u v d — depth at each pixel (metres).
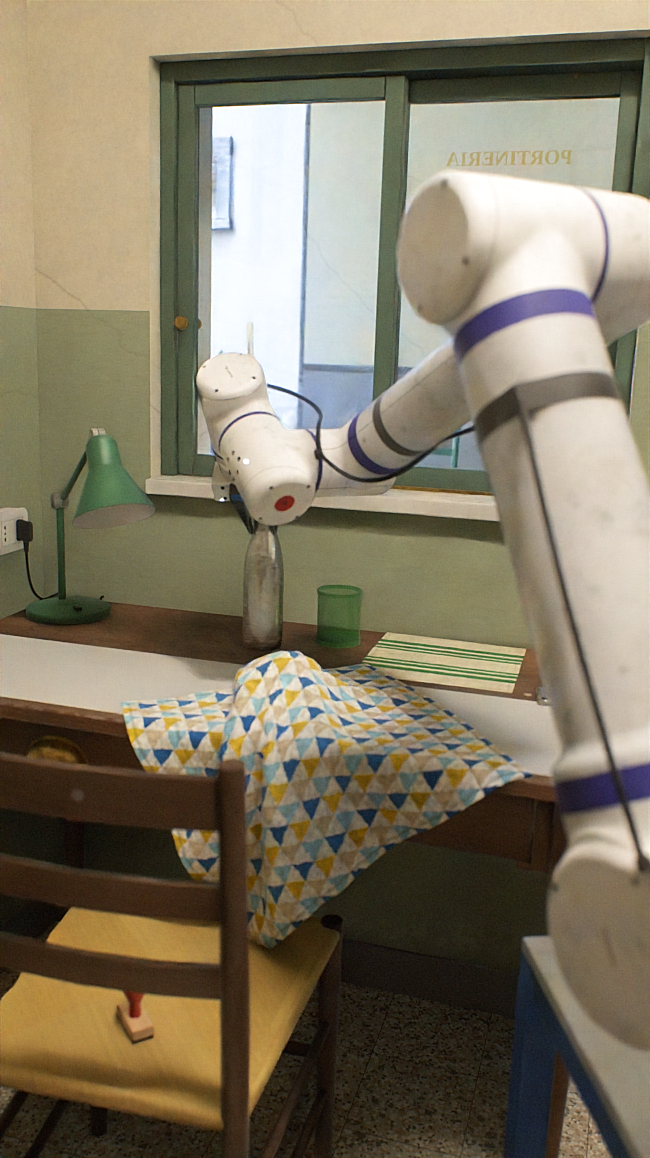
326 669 1.661
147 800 1.018
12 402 1.956
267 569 1.730
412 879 2.020
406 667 1.697
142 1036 1.223
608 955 0.768
